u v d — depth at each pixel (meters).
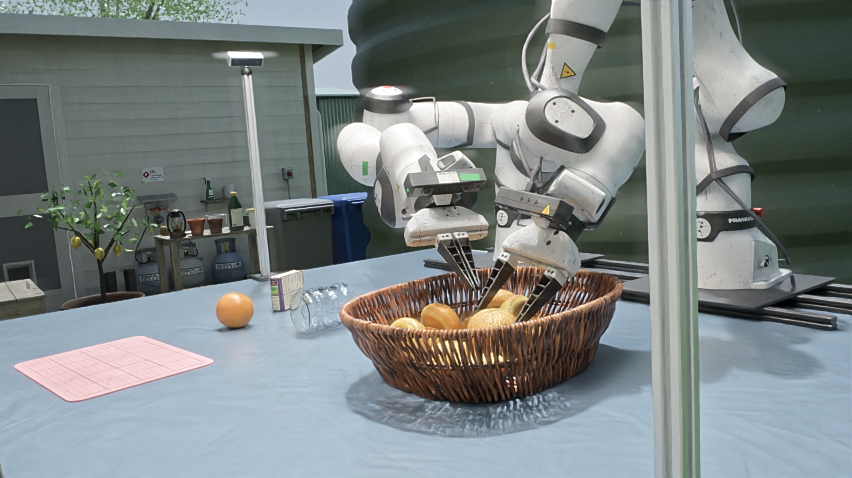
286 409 0.853
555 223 0.943
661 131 0.384
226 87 6.813
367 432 0.764
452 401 0.832
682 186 0.379
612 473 0.630
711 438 0.687
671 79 0.369
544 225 0.945
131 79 6.287
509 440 0.718
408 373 0.842
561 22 1.043
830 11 2.274
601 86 2.417
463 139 1.638
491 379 0.808
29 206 5.827
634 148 0.964
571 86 1.096
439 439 0.732
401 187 1.104
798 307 1.169
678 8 0.374
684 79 0.377
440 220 1.047
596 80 2.420
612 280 0.995
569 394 0.838
